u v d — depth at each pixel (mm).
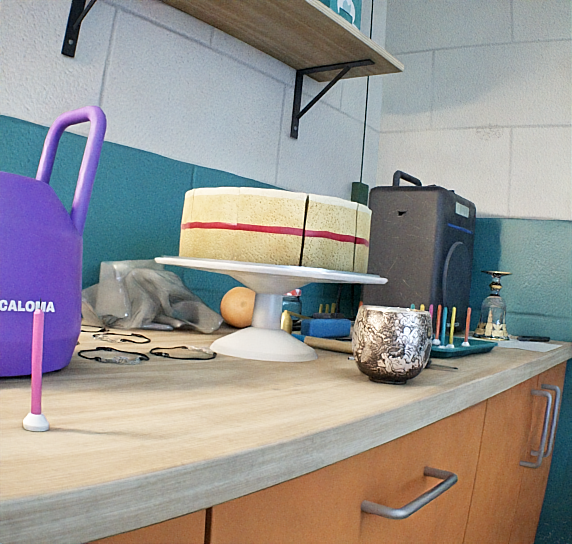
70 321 430
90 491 221
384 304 1190
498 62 1352
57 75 786
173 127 979
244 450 302
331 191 1381
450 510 642
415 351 524
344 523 436
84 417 320
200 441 305
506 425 807
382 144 1545
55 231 408
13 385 368
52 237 404
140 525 243
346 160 1426
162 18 933
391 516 438
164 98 957
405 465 519
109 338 639
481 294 1354
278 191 586
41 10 747
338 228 606
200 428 331
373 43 1074
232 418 364
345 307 1464
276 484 328
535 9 1291
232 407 394
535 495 1098
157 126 950
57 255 410
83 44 815
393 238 1187
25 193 396
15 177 396
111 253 895
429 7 1476
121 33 869
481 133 1375
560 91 1253
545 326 1252
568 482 1177
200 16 985
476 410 676
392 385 536
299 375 551
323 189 1354
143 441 292
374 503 452
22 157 755
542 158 1278
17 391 353
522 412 884
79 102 823
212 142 1057
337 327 931
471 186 1386
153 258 966
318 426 363
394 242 1185
